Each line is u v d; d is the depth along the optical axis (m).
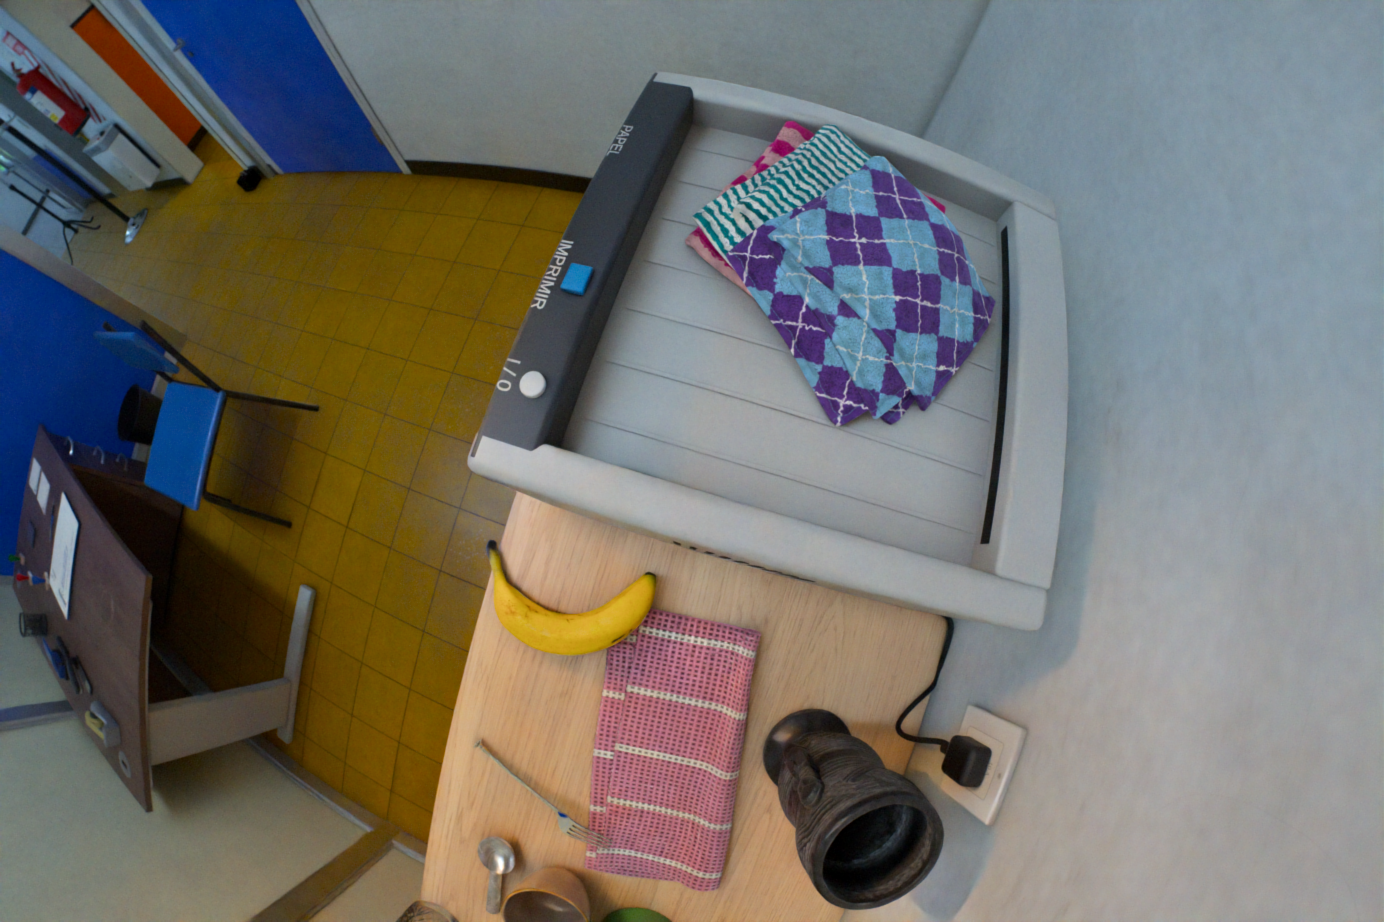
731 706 0.419
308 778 1.114
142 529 1.088
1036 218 0.316
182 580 1.270
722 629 0.443
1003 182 0.321
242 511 1.109
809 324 0.301
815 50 0.849
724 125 0.359
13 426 0.572
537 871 0.367
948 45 0.708
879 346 0.292
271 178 1.700
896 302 0.282
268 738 1.164
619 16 0.870
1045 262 0.306
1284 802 0.059
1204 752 0.121
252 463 1.382
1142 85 0.223
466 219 1.586
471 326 1.489
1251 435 0.147
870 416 0.311
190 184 1.767
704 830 0.391
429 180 1.637
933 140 0.881
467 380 1.448
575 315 0.286
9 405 0.543
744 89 0.334
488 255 1.549
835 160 0.316
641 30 0.903
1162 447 0.226
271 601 1.278
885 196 0.293
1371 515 0.060
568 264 0.294
